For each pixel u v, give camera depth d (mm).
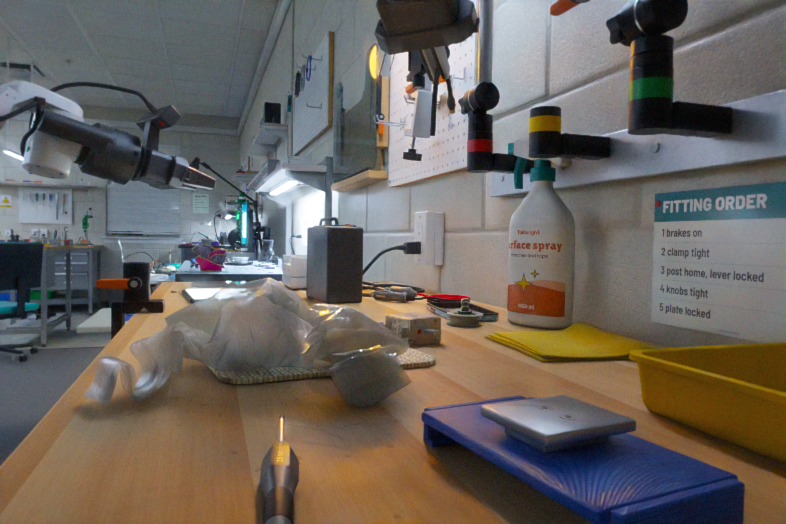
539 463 248
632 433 350
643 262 691
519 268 790
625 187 722
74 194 7547
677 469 244
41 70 6030
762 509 252
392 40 673
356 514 240
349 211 2076
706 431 346
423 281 1378
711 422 340
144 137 1015
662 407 377
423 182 1382
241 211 4195
